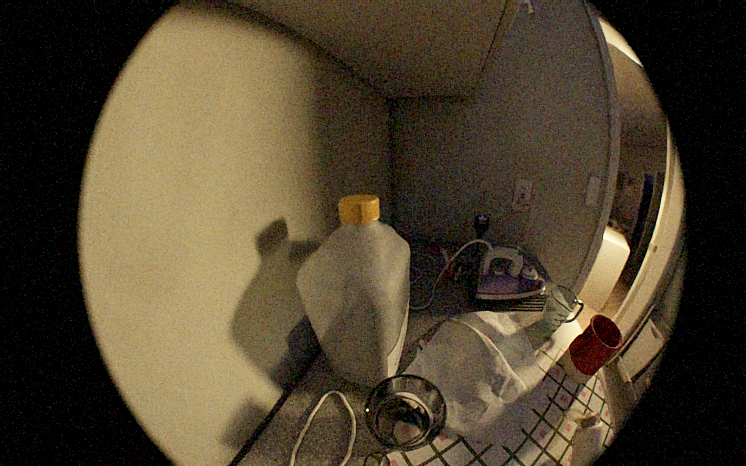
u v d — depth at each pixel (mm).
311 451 119
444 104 489
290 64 160
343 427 161
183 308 89
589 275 1046
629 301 465
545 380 165
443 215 642
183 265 93
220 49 70
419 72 317
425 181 618
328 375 241
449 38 174
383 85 402
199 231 109
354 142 367
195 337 95
